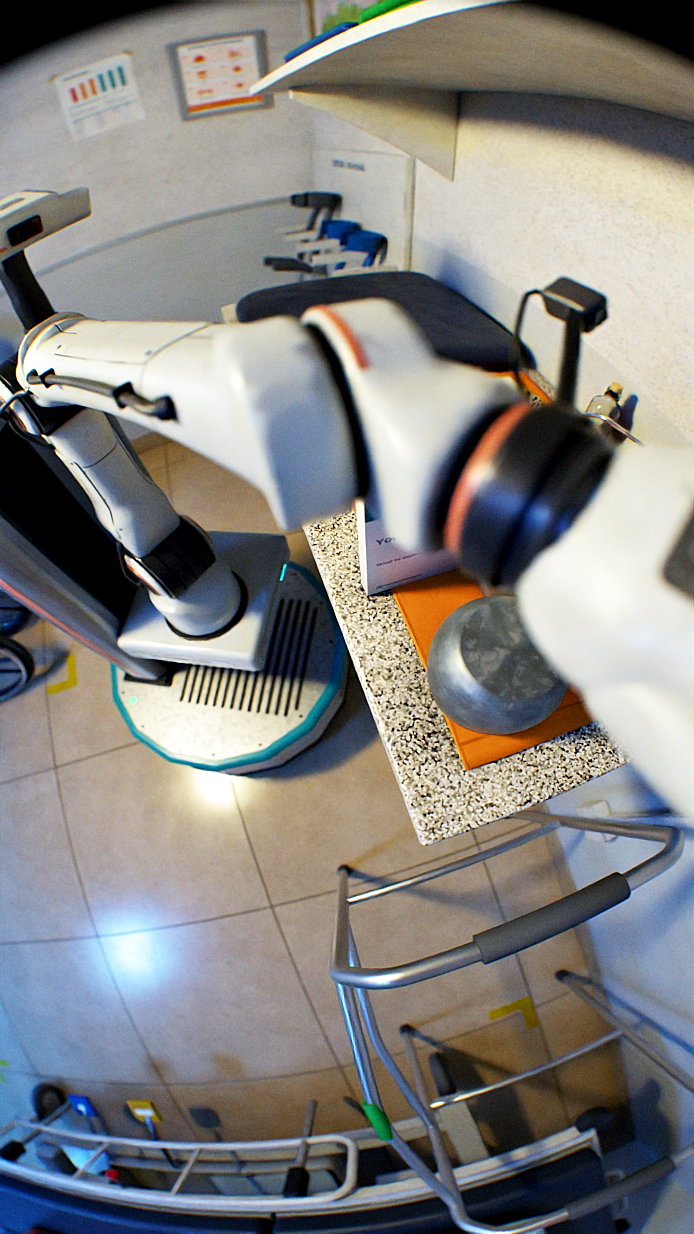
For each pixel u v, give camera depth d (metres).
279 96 0.373
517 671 0.289
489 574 0.119
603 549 0.092
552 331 0.446
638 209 0.194
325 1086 0.910
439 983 1.022
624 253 0.257
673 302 0.252
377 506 0.146
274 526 1.503
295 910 1.107
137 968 1.042
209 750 0.997
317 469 0.126
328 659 1.059
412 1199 0.382
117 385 0.165
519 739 0.350
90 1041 0.938
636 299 0.291
